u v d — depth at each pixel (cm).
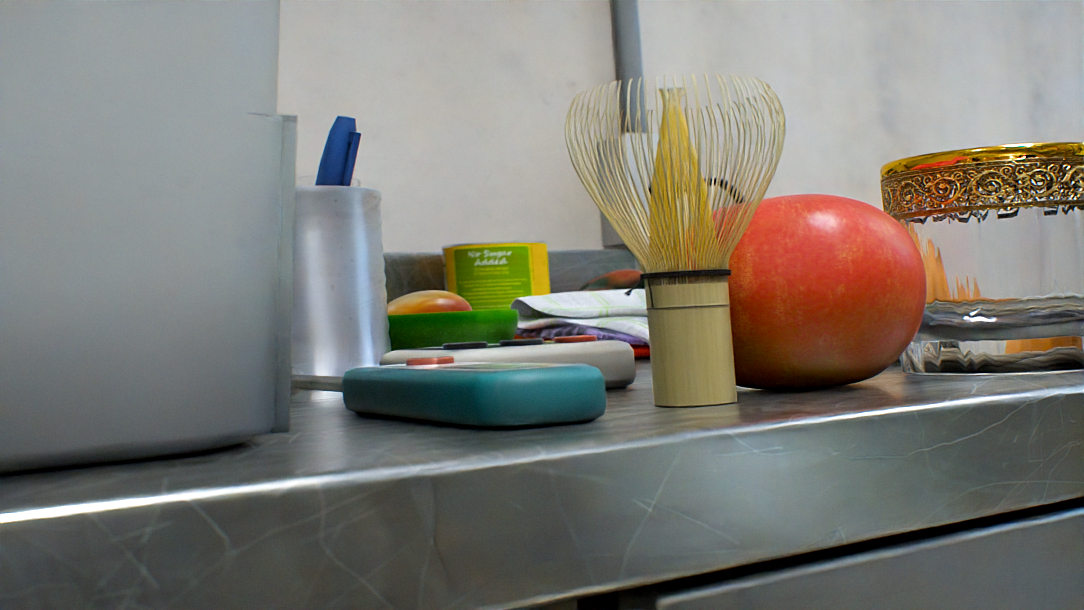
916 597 31.3
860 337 36.3
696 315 33.6
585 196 105.2
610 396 39.7
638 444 26.3
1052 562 34.4
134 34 25.4
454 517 23.8
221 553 21.2
